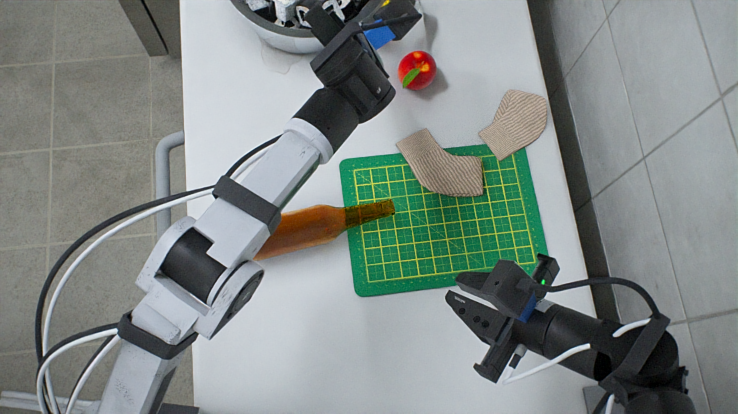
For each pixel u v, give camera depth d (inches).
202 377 34.22
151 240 70.86
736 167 29.08
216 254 22.22
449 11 41.58
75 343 22.99
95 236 70.77
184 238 22.67
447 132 39.00
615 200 41.33
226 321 23.16
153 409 24.72
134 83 76.51
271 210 22.91
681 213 33.89
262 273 23.39
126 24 78.88
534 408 34.32
